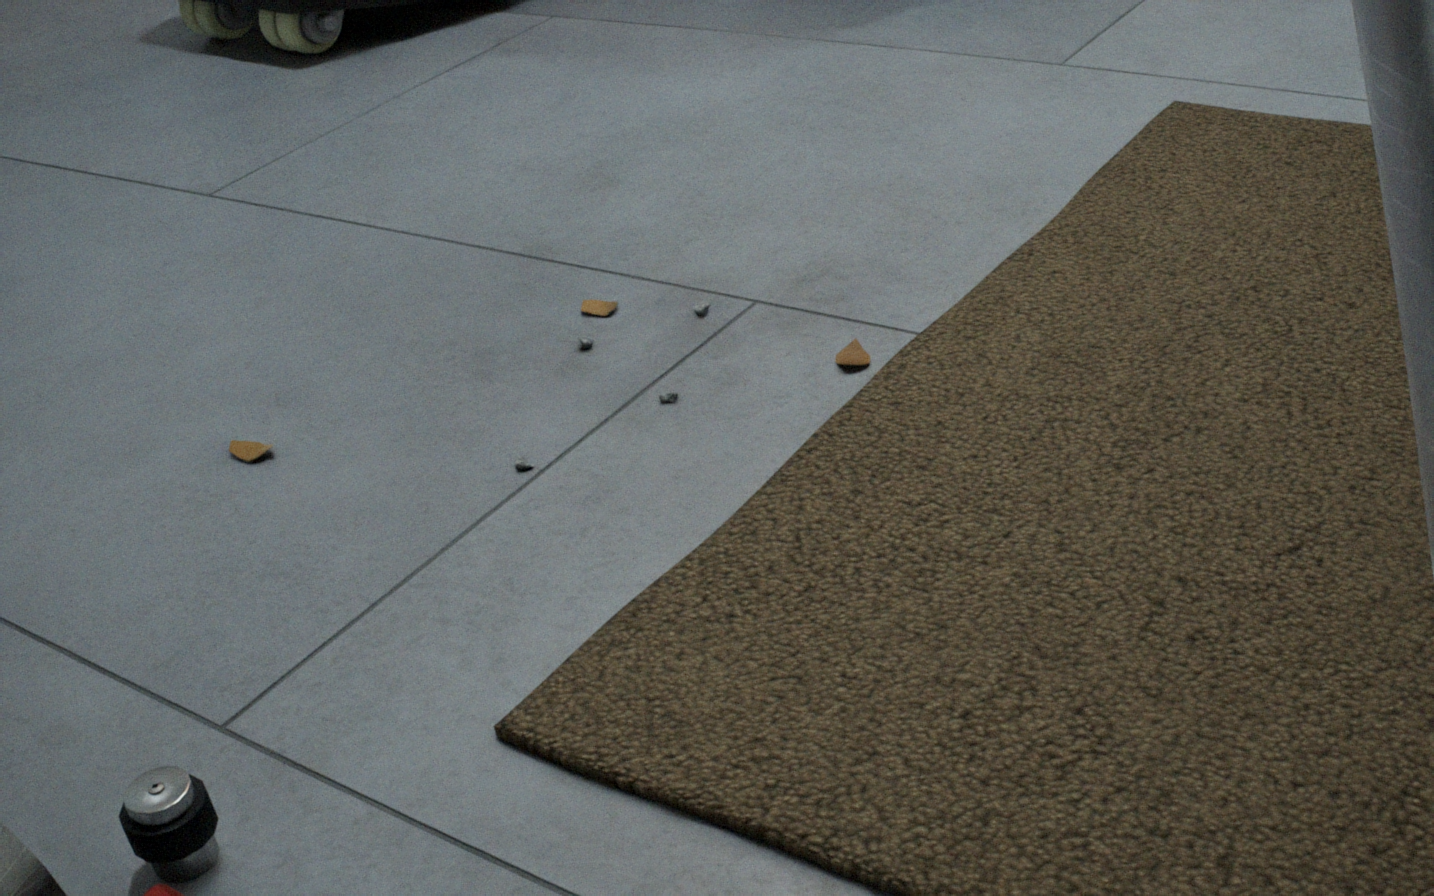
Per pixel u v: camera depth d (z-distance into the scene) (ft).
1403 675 2.492
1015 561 2.866
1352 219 3.813
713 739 2.561
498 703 2.736
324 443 3.542
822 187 4.361
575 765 2.556
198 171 5.101
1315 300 3.505
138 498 3.445
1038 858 2.267
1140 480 3.024
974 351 3.483
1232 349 3.378
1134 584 2.770
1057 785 2.394
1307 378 3.248
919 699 2.595
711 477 3.239
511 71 5.513
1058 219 3.970
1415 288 0.368
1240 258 3.713
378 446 3.502
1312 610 2.650
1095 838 2.289
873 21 5.487
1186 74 4.754
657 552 3.047
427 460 3.427
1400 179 0.355
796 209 4.262
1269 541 2.811
